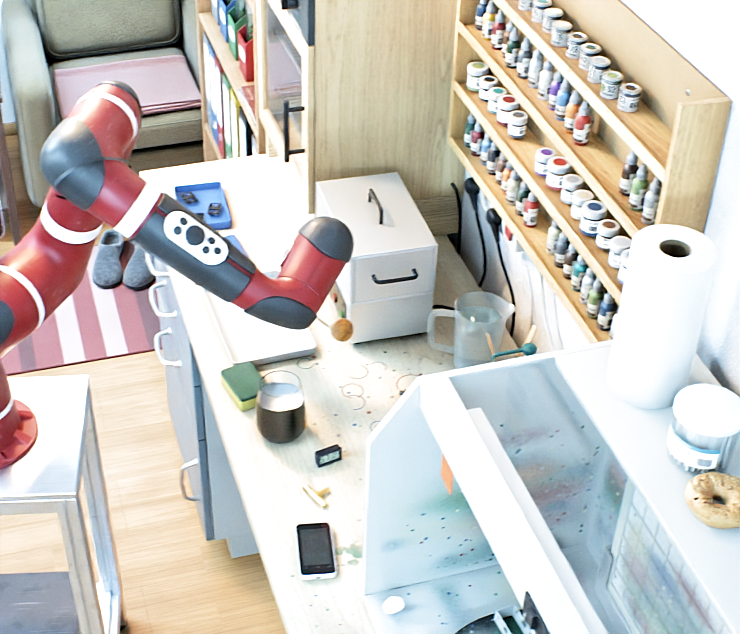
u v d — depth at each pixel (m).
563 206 2.117
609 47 1.959
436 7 2.436
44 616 2.674
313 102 2.486
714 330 1.813
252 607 3.026
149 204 1.872
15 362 3.710
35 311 2.138
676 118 1.657
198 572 3.107
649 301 1.584
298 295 1.957
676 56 1.767
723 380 1.811
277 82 2.919
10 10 4.288
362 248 2.352
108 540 2.752
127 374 3.692
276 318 1.958
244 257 1.935
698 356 1.871
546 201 2.122
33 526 3.207
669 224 1.761
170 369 3.202
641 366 1.646
